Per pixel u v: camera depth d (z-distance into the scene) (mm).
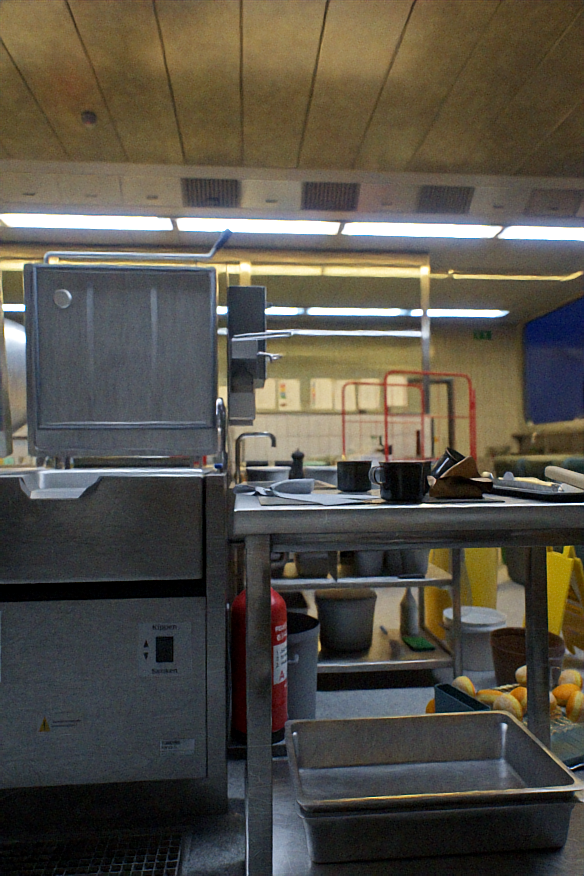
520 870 1005
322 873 1001
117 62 3442
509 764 1296
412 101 3842
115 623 1419
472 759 1323
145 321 2230
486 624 2500
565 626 2716
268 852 933
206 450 2267
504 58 3434
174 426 2247
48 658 1404
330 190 4892
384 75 3579
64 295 2195
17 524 1408
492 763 1309
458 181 4894
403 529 947
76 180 4706
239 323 1839
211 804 1522
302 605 2611
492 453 8814
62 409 2222
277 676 1507
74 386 2221
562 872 999
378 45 3316
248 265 5763
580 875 992
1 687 1393
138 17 3090
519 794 1040
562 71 3553
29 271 2176
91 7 3020
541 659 1391
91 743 1406
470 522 957
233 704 1526
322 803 1001
